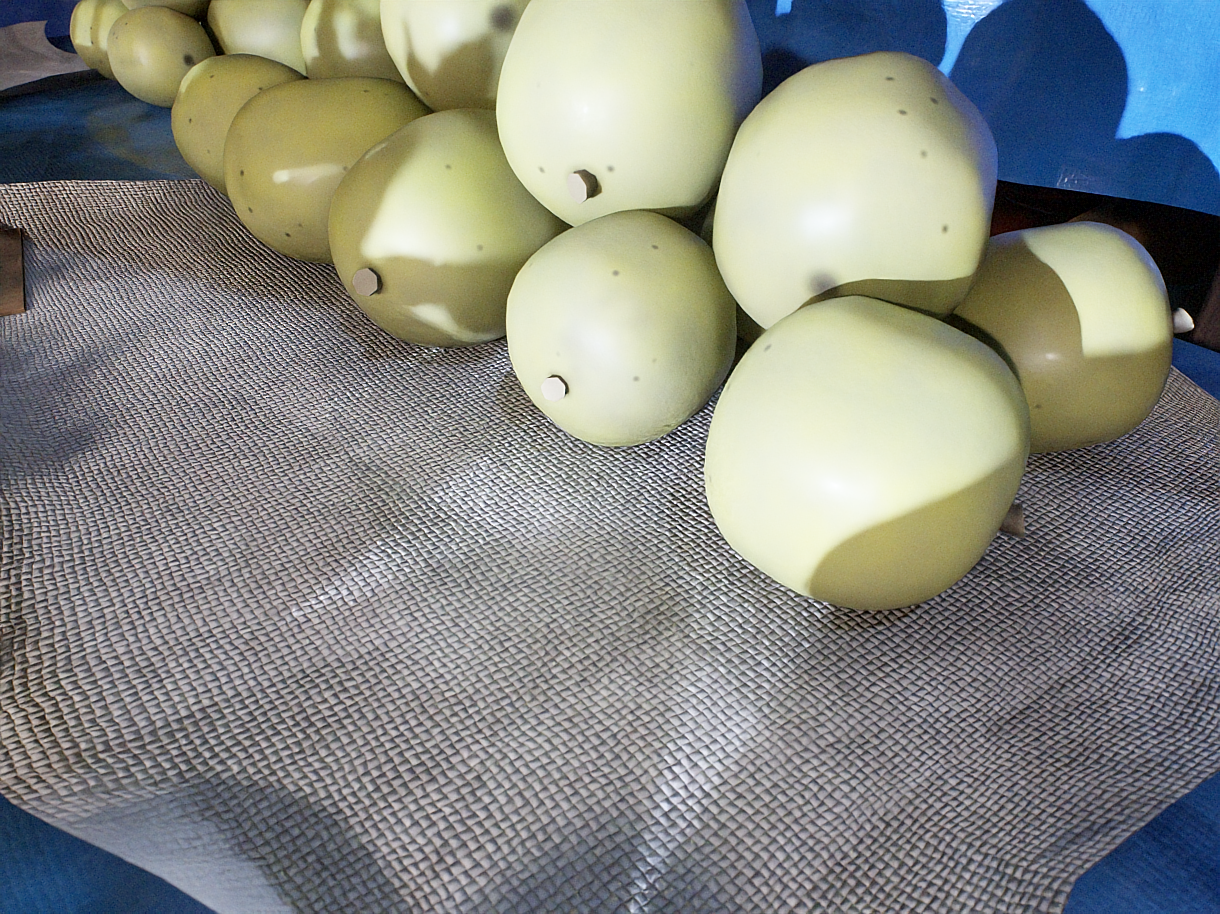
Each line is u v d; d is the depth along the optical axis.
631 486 0.301
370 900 0.186
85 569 0.266
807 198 0.244
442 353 0.374
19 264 0.440
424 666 0.237
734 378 0.238
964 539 0.215
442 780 0.209
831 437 0.211
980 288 0.284
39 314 0.401
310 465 0.310
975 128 0.255
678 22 0.280
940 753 0.216
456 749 0.216
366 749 0.216
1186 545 0.277
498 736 0.219
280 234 0.413
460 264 0.328
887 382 0.212
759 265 0.260
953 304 0.263
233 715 0.224
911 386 0.211
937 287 0.252
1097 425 0.281
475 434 0.326
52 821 0.191
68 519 0.284
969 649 0.243
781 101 0.259
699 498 0.296
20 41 0.866
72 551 0.272
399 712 0.225
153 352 0.374
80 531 0.280
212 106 0.458
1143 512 0.291
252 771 0.211
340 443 0.321
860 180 0.238
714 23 0.288
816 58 0.524
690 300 0.283
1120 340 0.267
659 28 0.277
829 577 0.224
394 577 0.265
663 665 0.238
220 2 0.681
